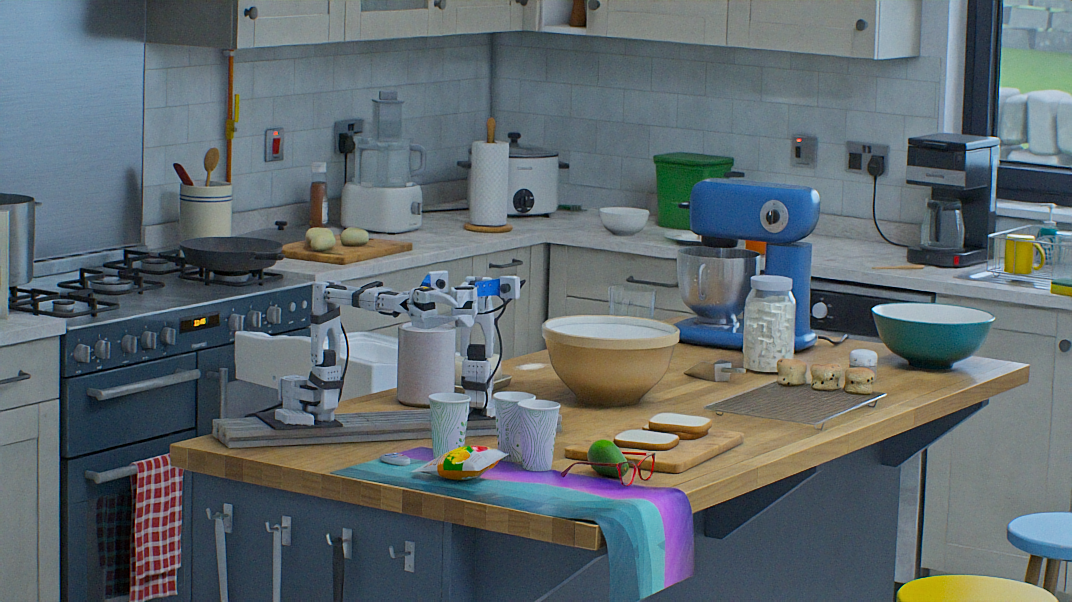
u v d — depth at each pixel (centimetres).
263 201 796.8
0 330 618.5
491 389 533.4
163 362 668.2
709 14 813.7
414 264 759.2
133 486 656.8
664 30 822.6
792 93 837.7
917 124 816.0
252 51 784.7
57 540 643.2
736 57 846.8
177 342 672.8
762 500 552.7
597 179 878.8
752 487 507.8
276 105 797.3
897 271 765.9
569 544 462.0
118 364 654.0
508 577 481.6
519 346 815.5
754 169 847.7
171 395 672.3
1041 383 740.5
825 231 835.3
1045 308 736.8
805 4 796.9
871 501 632.4
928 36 811.7
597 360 552.1
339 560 487.1
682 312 799.0
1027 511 746.7
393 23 788.3
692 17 817.0
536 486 485.3
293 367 657.4
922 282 753.8
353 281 738.2
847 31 789.8
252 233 773.9
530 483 487.5
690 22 817.5
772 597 591.9
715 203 633.2
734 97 848.7
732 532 558.2
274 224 800.7
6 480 626.4
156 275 718.9
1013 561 749.7
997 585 538.1
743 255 648.4
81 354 638.8
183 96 759.7
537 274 820.1
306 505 494.2
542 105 887.0
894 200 822.9
